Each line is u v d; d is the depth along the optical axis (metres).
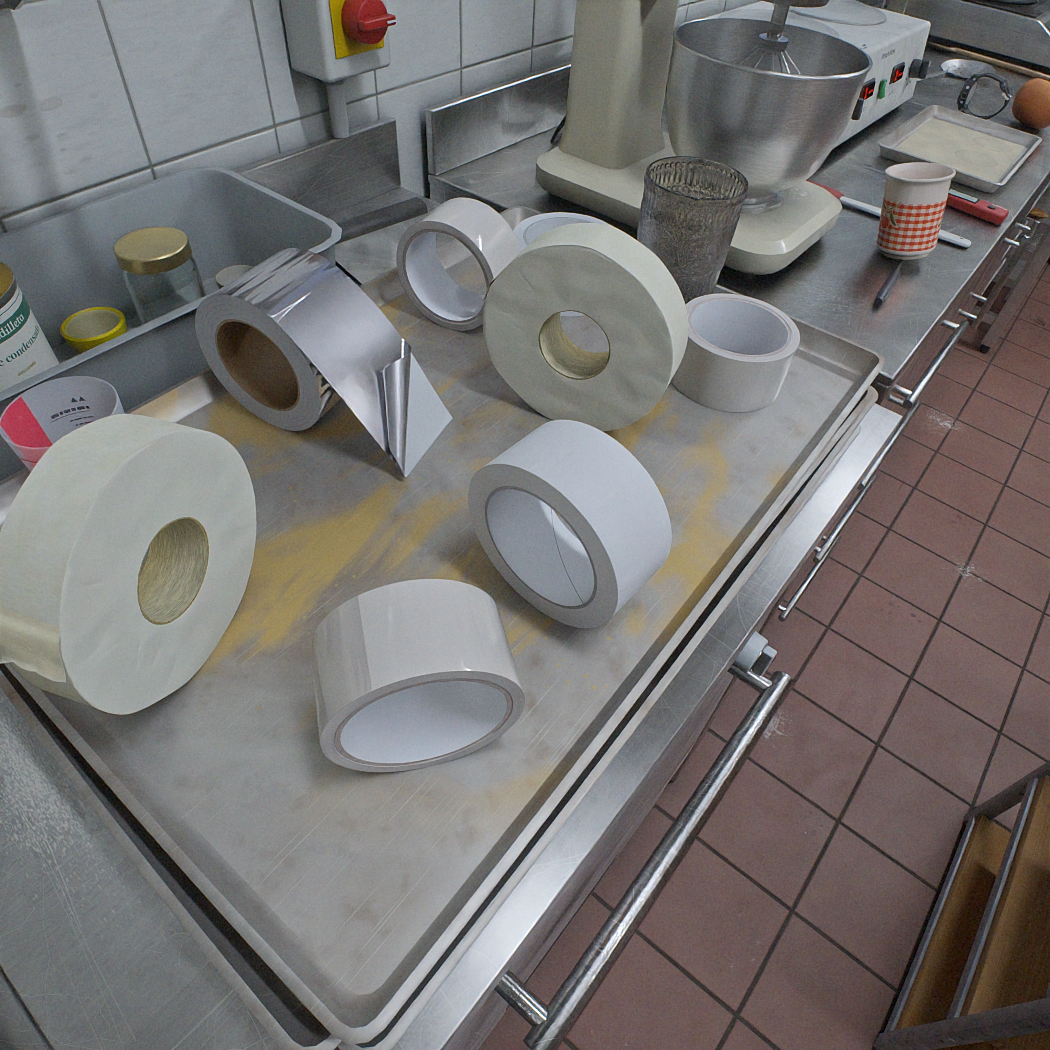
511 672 0.309
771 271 0.783
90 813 0.383
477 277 0.657
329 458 0.490
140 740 0.351
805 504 0.571
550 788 0.340
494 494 0.378
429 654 0.287
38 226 0.591
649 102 0.857
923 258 0.867
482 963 0.348
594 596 0.365
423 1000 0.302
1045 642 1.583
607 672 0.391
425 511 0.462
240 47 0.678
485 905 0.334
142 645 0.324
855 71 0.750
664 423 0.533
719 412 0.545
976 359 2.326
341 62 0.701
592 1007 1.082
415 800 0.339
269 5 0.677
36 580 0.270
